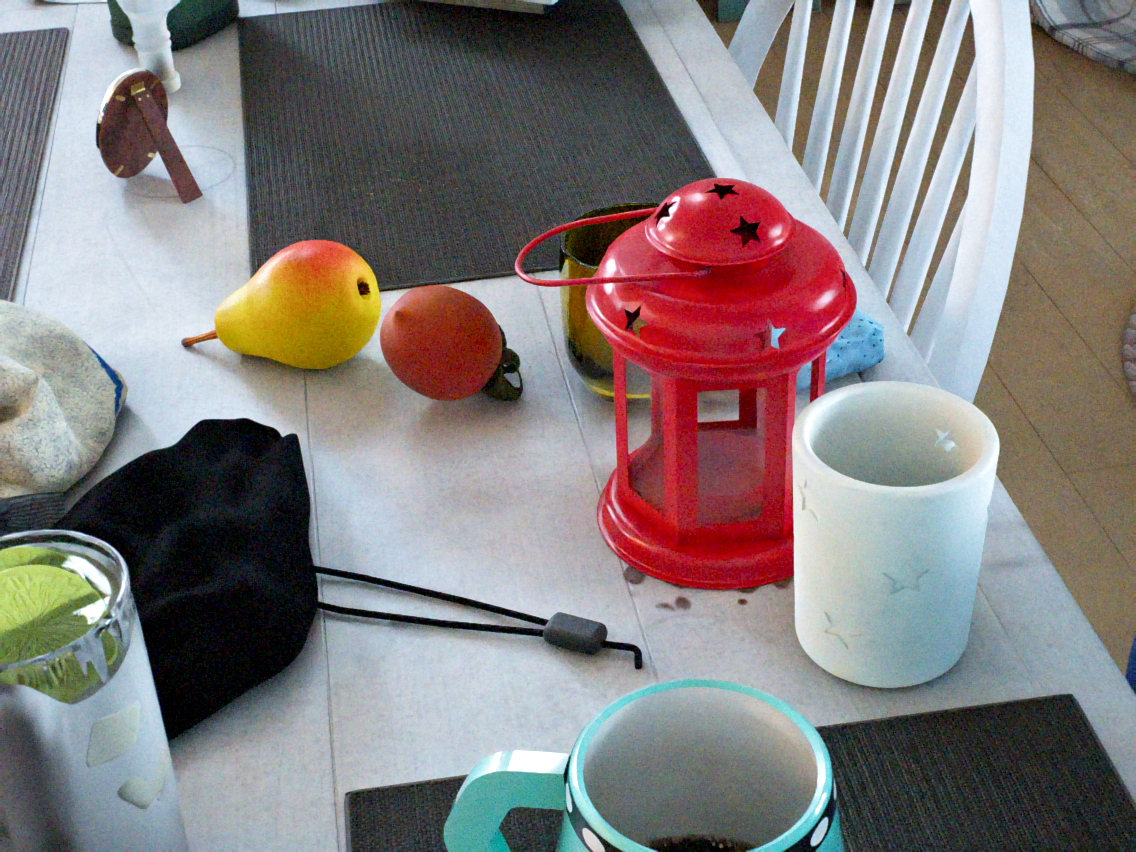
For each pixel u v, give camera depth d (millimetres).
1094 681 719
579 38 1307
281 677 742
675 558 778
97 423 884
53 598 566
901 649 702
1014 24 1019
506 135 1173
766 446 753
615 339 729
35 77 1289
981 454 676
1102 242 2555
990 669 727
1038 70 3073
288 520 784
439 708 722
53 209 1115
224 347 966
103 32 1363
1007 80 1005
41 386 839
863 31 3253
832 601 700
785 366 721
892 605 688
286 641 733
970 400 1031
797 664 735
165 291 1021
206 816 678
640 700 572
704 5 3396
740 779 603
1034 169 2758
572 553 803
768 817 605
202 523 761
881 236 1185
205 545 753
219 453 845
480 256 1035
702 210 719
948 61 1110
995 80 1008
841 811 663
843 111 2968
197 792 689
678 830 618
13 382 838
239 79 1276
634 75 1246
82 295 1021
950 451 716
